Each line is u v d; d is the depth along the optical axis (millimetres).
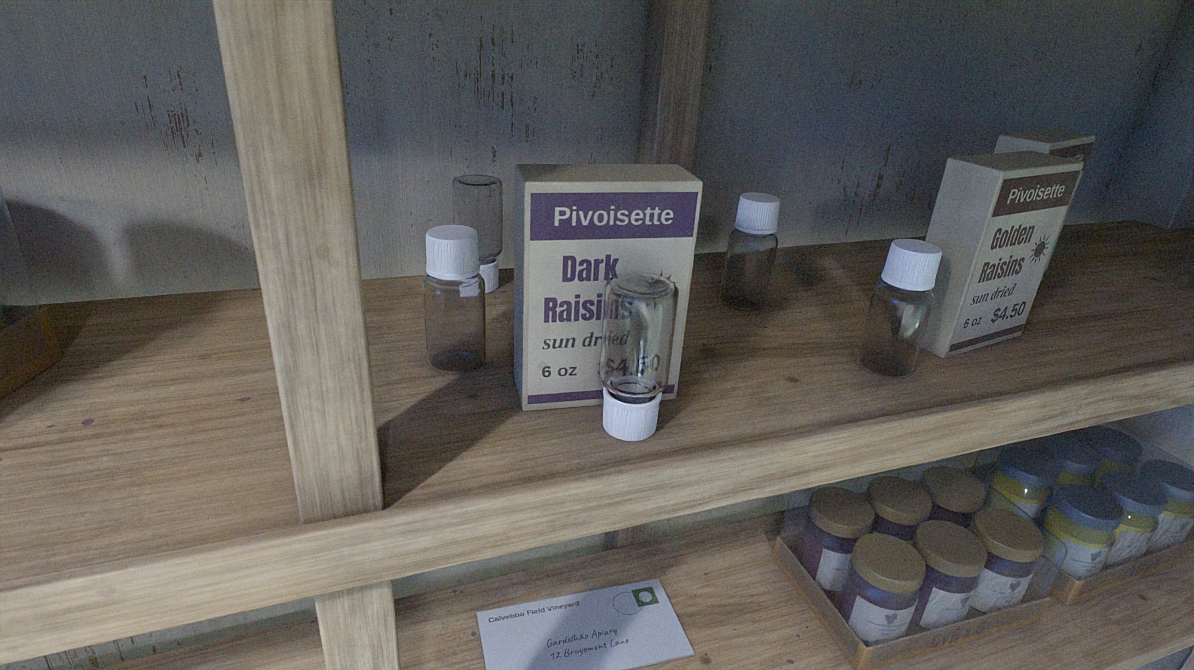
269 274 257
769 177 711
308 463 297
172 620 284
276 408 392
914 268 432
